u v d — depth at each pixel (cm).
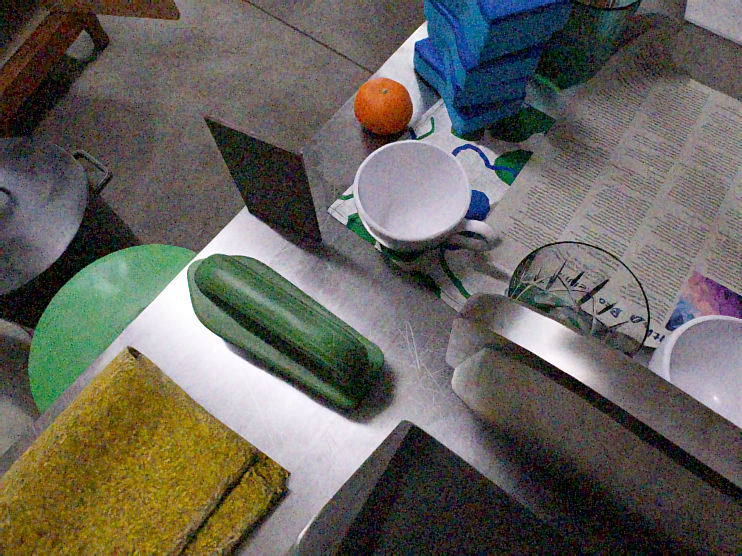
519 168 42.9
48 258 76.7
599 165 42.9
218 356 36.7
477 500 30.4
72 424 31.6
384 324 37.6
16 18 139.6
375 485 13.5
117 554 30.4
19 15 140.1
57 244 77.6
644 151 43.5
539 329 7.9
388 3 164.0
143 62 154.6
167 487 31.8
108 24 161.2
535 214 41.0
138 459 32.4
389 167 38.5
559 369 7.5
